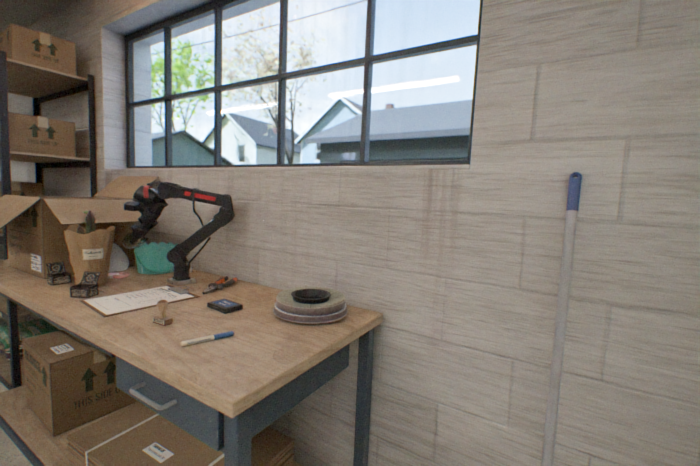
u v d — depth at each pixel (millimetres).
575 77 892
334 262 1315
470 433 1083
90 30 2191
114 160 2240
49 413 1507
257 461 1223
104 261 1382
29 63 1953
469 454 1089
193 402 782
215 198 1473
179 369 776
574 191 880
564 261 870
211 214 1676
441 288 1104
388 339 1213
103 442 1279
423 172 1114
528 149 956
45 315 1129
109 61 2170
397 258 1178
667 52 798
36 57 1974
